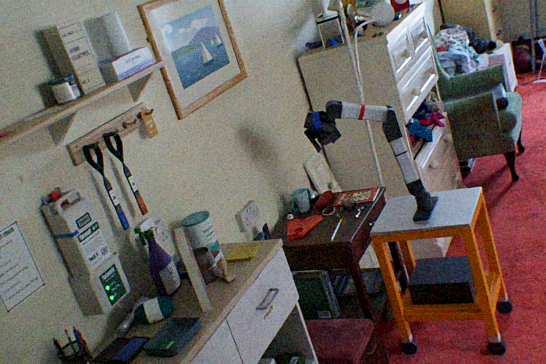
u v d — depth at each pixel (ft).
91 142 7.153
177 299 7.347
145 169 7.937
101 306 6.727
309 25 12.335
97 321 7.024
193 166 8.761
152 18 8.348
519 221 12.506
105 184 7.114
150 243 7.357
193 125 8.865
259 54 10.610
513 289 10.595
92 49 7.419
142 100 8.036
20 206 6.361
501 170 14.822
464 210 8.983
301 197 10.377
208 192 8.984
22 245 6.321
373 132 11.618
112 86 6.798
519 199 13.309
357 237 9.402
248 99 10.160
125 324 6.992
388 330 10.583
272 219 10.372
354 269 9.261
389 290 9.510
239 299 7.074
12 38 6.518
